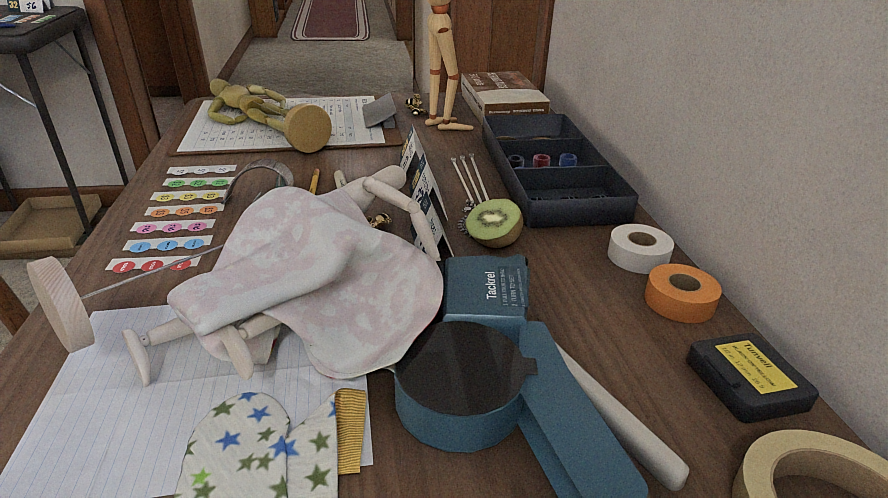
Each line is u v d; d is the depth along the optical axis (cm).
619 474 32.4
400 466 36.4
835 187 42.2
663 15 63.8
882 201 38.6
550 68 101.5
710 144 56.5
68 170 166.7
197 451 36.7
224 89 91.7
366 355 43.1
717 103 55.1
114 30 185.5
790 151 46.2
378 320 44.6
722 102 54.3
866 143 39.5
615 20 75.4
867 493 35.0
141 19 300.7
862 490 35.2
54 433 38.1
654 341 47.1
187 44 293.4
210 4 330.0
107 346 45.1
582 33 86.4
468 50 199.9
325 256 42.2
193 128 83.9
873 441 40.5
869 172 39.4
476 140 83.8
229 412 39.4
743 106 51.4
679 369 44.4
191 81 302.1
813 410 41.3
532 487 35.3
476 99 90.5
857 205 40.4
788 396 40.0
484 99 87.5
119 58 189.3
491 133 77.0
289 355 44.6
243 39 413.7
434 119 88.3
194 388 41.5
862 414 41.2
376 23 513.7
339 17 529.3
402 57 415.3
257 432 38.0
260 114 83.6
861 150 39.9
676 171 62.7
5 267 181.3
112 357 44.1
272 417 39.1
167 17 285.8
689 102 59.6
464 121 90.6
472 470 36.2
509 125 83.9
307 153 78.3
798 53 44.9
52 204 203.7
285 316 40.6
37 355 44.2
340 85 353.4
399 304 44.3
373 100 97.1
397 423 39.2
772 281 49.1
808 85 44.1
